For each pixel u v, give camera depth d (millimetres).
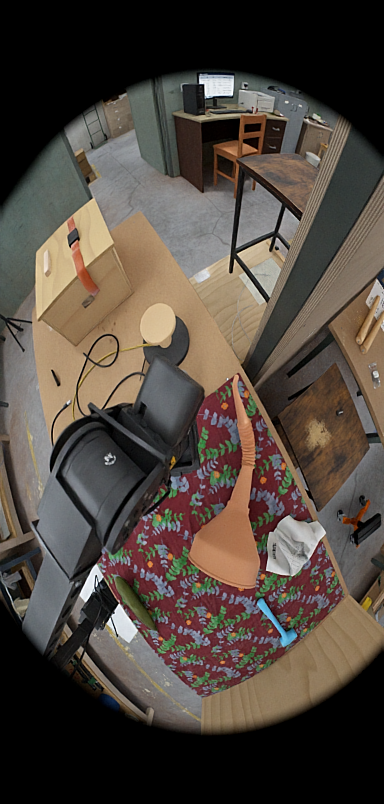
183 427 160
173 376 150
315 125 1143
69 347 447
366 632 196
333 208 118
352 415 666
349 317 661
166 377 151
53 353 446
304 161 445
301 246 188
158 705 761
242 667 304
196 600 347
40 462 1156
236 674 299
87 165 1539
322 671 196
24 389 1258
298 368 1088
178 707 767
